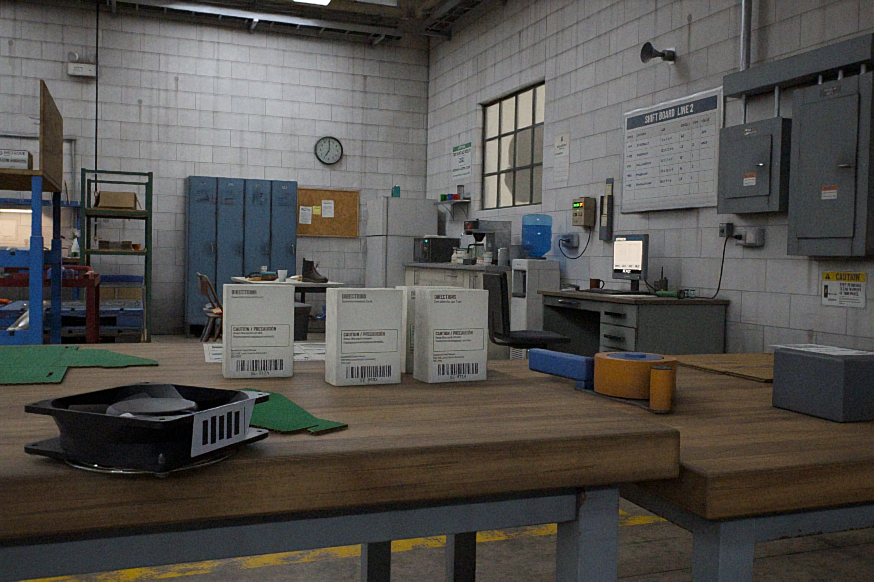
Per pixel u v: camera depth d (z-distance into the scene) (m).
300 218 10.058
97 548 0.564
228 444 0.556
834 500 0.760
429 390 0.869
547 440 0.649
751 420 0.953
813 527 0.798
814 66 4.443
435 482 0.615
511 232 8.266
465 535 1.362
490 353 7.383
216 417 0.542
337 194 10.213
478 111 9.139
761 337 5.002
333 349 0.887
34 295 2.731
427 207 9.864
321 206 10.147
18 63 8.899
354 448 0.600
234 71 9.721
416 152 10.580
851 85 4.215
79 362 0.998
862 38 4.154
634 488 0.888
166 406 0.566
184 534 0.585
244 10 9.364
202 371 0.968
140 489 0.540
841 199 4.257
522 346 5.618
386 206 9.680
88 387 0.838
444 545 2.782
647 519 3.114
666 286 5.498
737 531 0.758
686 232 5.682
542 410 0.769
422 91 10.576
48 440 0.558
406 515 0.645
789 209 4.602
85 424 0.518
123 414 0.537
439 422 0.702
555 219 7.420
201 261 9.214
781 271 4.854
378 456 0.598
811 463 0.753
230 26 9.683
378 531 0.637
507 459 0.636
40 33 8.965
